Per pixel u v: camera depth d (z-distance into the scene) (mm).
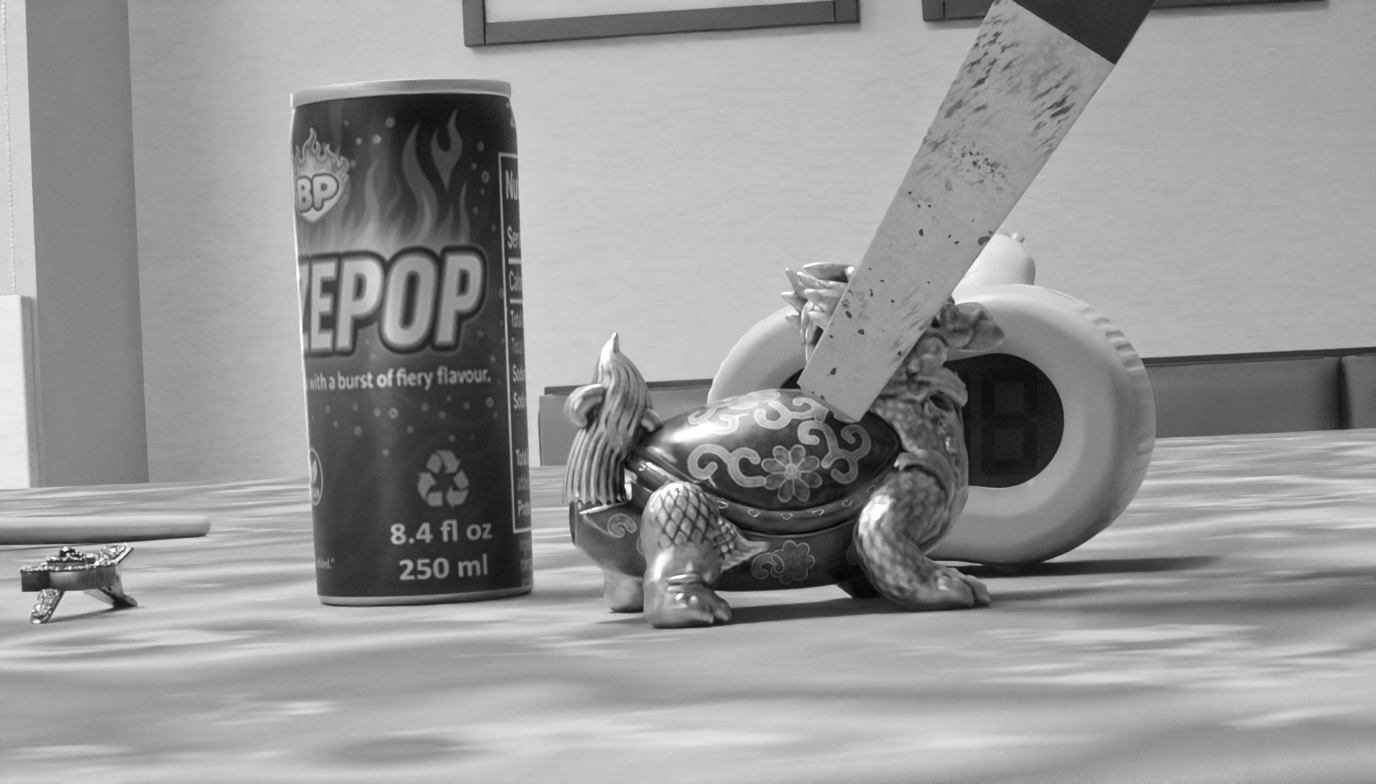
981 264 1672
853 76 4202
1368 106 4108
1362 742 424
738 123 4224
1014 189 660
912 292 677
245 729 512
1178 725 456
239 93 4318
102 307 4188
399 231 773
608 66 4247
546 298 4263
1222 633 595
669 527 675
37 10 3986
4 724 534
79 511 1500
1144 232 4152
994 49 649
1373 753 412
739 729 481
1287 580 714
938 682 535
